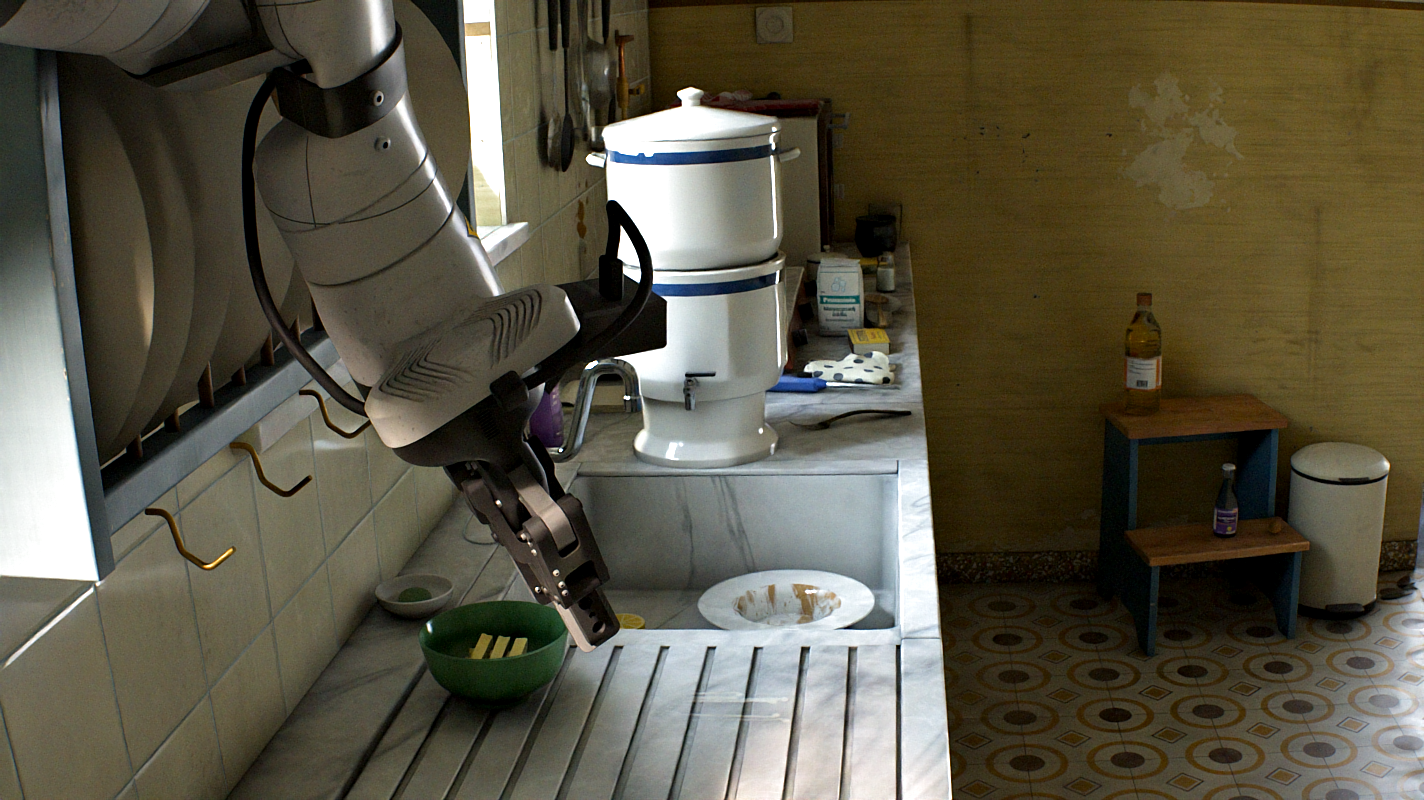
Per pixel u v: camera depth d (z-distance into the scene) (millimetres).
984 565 3909
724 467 2077
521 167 2360
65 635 983
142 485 671
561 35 2558
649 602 2087
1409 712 3042
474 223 1184
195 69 551
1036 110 3614
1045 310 3735
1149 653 3440
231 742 1256
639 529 2098
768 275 2037
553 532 654
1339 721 3044
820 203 3169
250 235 623
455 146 1099
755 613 2004
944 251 3724
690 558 2100
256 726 1312
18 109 541
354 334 627
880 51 3617
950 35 3590
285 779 1273
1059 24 3555
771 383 2088
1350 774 2824
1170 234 3655
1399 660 3291
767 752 1321
